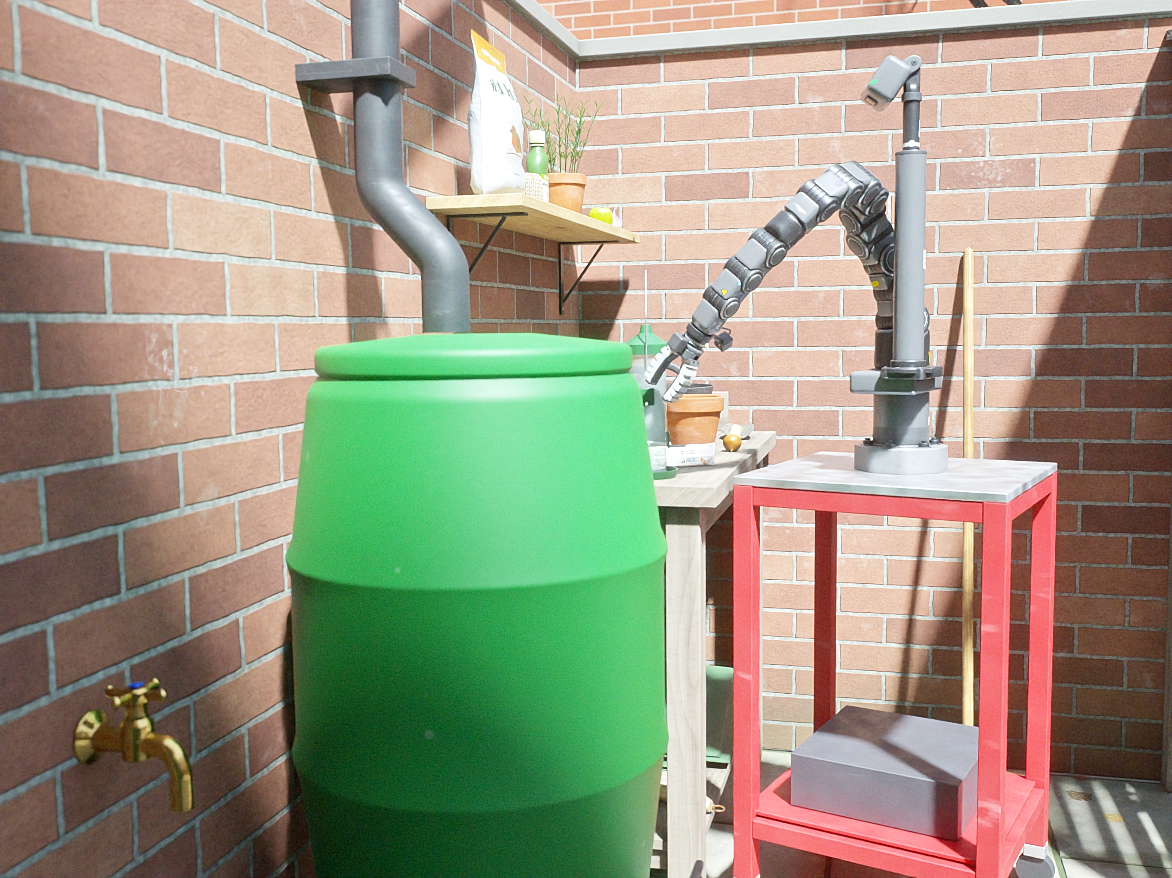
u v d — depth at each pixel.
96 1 1.178
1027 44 2.664
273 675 1.533
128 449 1.236
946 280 2.758
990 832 1.841
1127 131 2.626
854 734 2.181
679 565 1.940
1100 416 2.697
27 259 1.088
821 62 2.787
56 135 1.124
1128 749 2.749
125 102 1.224
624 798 1.373
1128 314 2.661
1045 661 2.169
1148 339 2.655
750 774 2.061
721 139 2.866
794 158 2.825
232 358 1.429
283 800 1.563
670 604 1.950
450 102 2.120
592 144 2.953
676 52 2.876
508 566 1.268
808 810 2.079
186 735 1.344
